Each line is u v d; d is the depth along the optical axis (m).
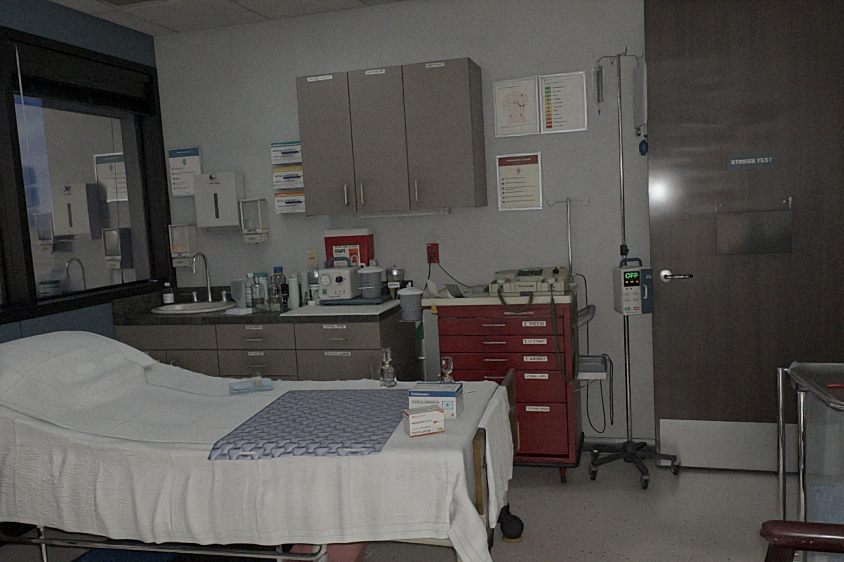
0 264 3.478
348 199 3.877
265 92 4.295
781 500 2.538
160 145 4.485
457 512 2.148
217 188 4.330
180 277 4.597
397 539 2.373
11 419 2.544
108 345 3.092
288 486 2.276
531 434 3.509
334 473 2.251
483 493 2.166
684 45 3.486
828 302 3.423
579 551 2.915
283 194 4.250
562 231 3.914
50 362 2.804
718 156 3.496
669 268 3.623
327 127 3.863
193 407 2.835
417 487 2.193
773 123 3.408
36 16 3.577
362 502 2.215
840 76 3.304
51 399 2.647
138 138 4.486
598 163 3.823
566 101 3.827
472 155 3.668
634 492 3.461
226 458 2.323
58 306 3.650
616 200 3.820
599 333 3.922
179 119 4.472
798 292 3.457
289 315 3.713
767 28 3.371
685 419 3.682
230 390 3.089
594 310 3.612
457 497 2.137
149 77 4.428
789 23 3.342
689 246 3.582
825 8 3.292
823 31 3.304
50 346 2.908
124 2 3.764
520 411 3.511
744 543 2.905
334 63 4.158
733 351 3.575
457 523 2.142
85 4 3.731
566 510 3.304
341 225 4.259
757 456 3.596
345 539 2.219
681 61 3.498
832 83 3.316
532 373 3.473
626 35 3.715
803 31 3.328
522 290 3.472
